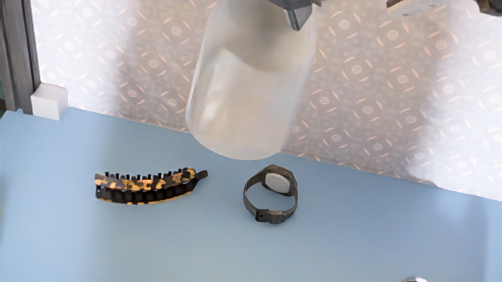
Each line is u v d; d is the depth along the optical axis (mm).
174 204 817
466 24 732
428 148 865
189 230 788
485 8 339
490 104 800
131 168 854
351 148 890
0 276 703
